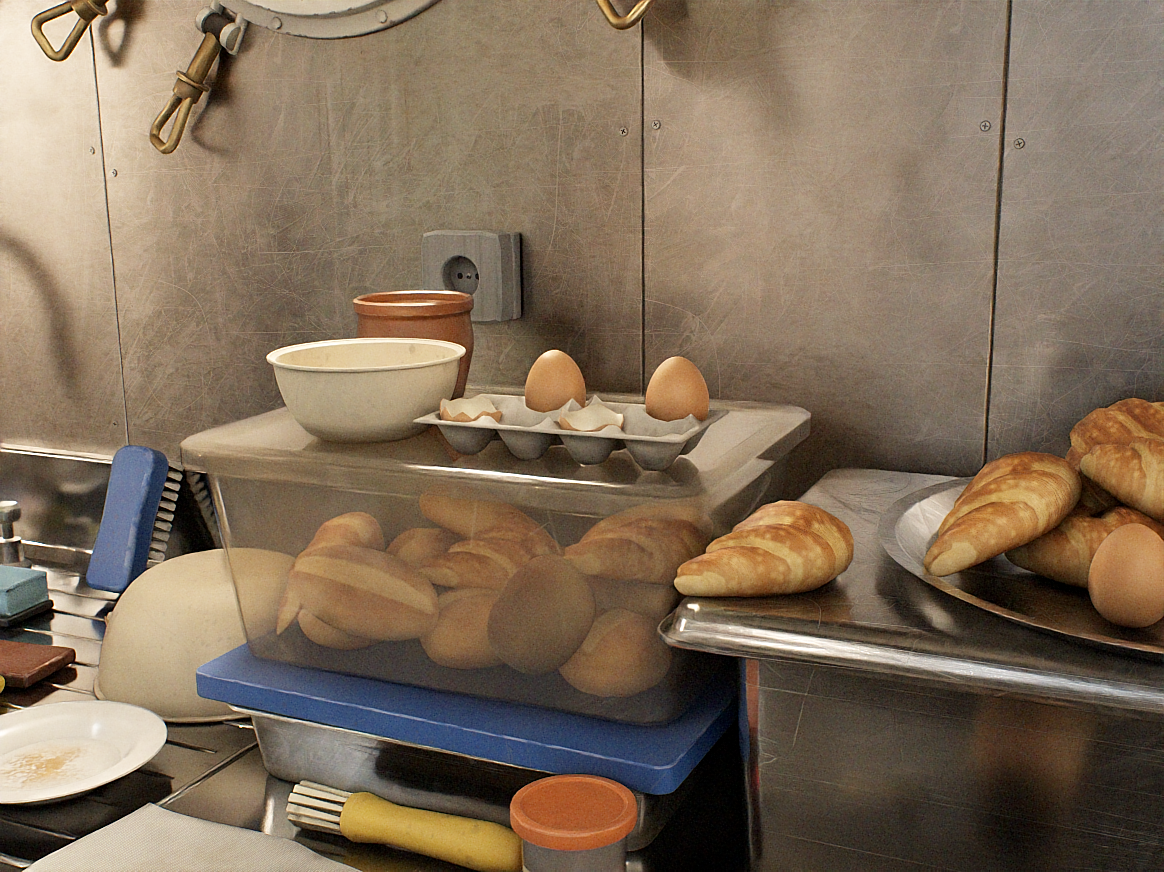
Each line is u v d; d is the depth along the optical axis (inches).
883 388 43.56
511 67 46.81
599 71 45.47
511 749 33.97
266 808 37.25
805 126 42.92
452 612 37.47
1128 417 31.98
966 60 40.42
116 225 55.87
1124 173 39.23
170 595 43.91
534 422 35.85
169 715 42.89
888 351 43.24
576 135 46.32
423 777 36.37
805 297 44.05
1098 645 26.60
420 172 49.20
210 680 38.15
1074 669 26.35
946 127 41.07
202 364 55.45
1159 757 27.64
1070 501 30.61
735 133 43.92
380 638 37.45
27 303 58.97
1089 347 40.63
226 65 51.83
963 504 30.84
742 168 44.07
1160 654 25.67
